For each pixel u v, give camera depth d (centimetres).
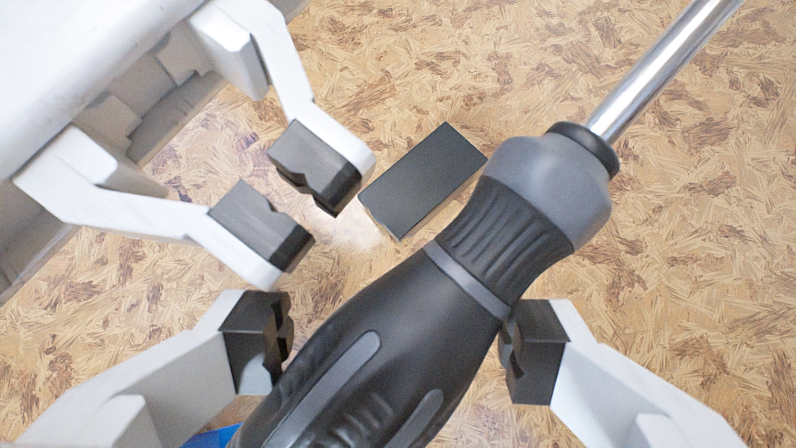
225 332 7.6
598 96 37.7
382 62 40.4
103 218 6.8
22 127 6.4
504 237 7.3
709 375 29.7
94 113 7.7
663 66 7.6
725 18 7.6
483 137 37.1
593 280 32.4
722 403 29.0
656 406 6.0
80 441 5.3
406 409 6.9
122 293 34.5
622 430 6.7
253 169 37.5
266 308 8.3
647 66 7.7
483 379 30.5
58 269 35.6
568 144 7.4
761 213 33.2
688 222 33.4
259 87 9.3
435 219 34.8
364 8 42.8
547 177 7.0
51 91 6.5
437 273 7.4
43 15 6.5
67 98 6.6
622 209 34.1
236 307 8.3
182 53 8.6
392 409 7.0
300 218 35.7
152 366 6.6
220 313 8.1
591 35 39.9
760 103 36.4
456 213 34.9
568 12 41.0
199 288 34.2
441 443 29.4
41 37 6.4
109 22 6.7
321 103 39.3
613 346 30.7
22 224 8.5
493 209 7.4
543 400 8.2
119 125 8.4
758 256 32.1
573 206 7.0
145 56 8.3
